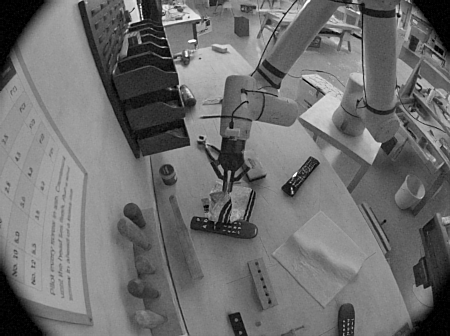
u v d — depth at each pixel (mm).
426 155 1315
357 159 948
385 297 529
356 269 603
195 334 520
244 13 5714
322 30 3792
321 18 542
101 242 273
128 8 963
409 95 1714
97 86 399
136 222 389
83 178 261
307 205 781
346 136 1005
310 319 532
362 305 531
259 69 733
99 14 378
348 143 976
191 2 6183
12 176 113
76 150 266
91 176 303
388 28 414
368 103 714
